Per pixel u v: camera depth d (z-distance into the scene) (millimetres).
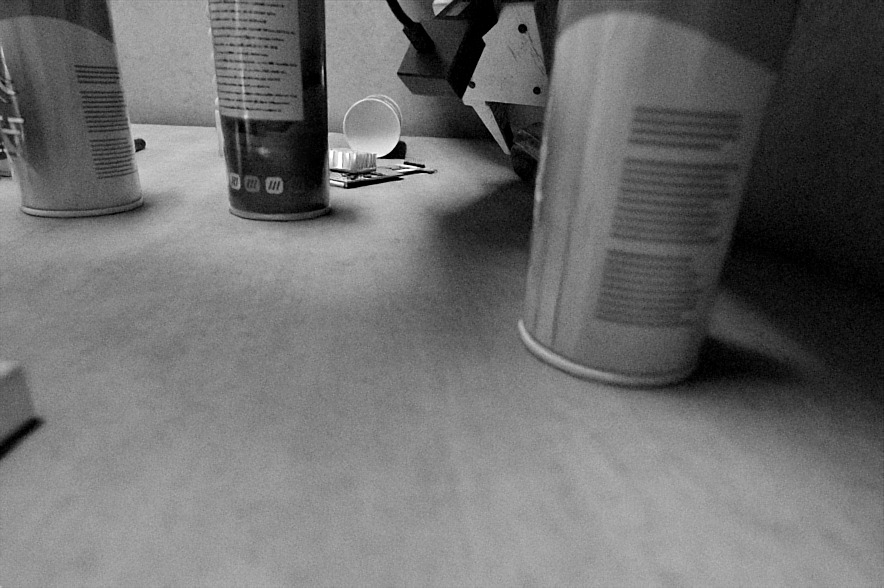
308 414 140
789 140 315
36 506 106
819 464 134
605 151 142
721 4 122
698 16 123
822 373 179
